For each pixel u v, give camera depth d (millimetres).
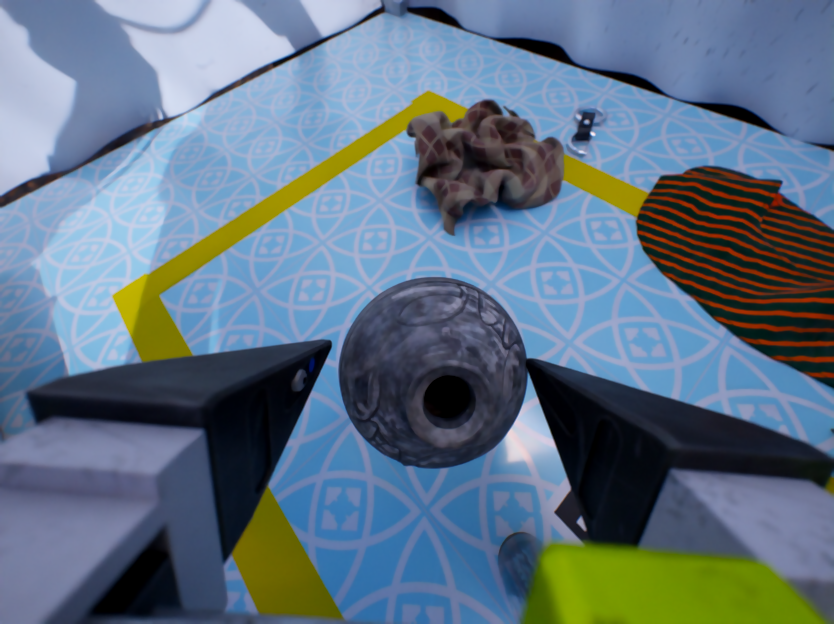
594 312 214
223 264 270
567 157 292
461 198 245
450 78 382
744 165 265
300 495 177
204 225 296
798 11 242
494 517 163
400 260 252
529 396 191
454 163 275
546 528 159
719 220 232
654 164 276
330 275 252
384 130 342
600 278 226
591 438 63
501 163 268
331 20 466
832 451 163
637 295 217
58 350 243
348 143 337
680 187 248
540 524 160
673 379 188
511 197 249
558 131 312
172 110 400
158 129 392
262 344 227
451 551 158
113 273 278
